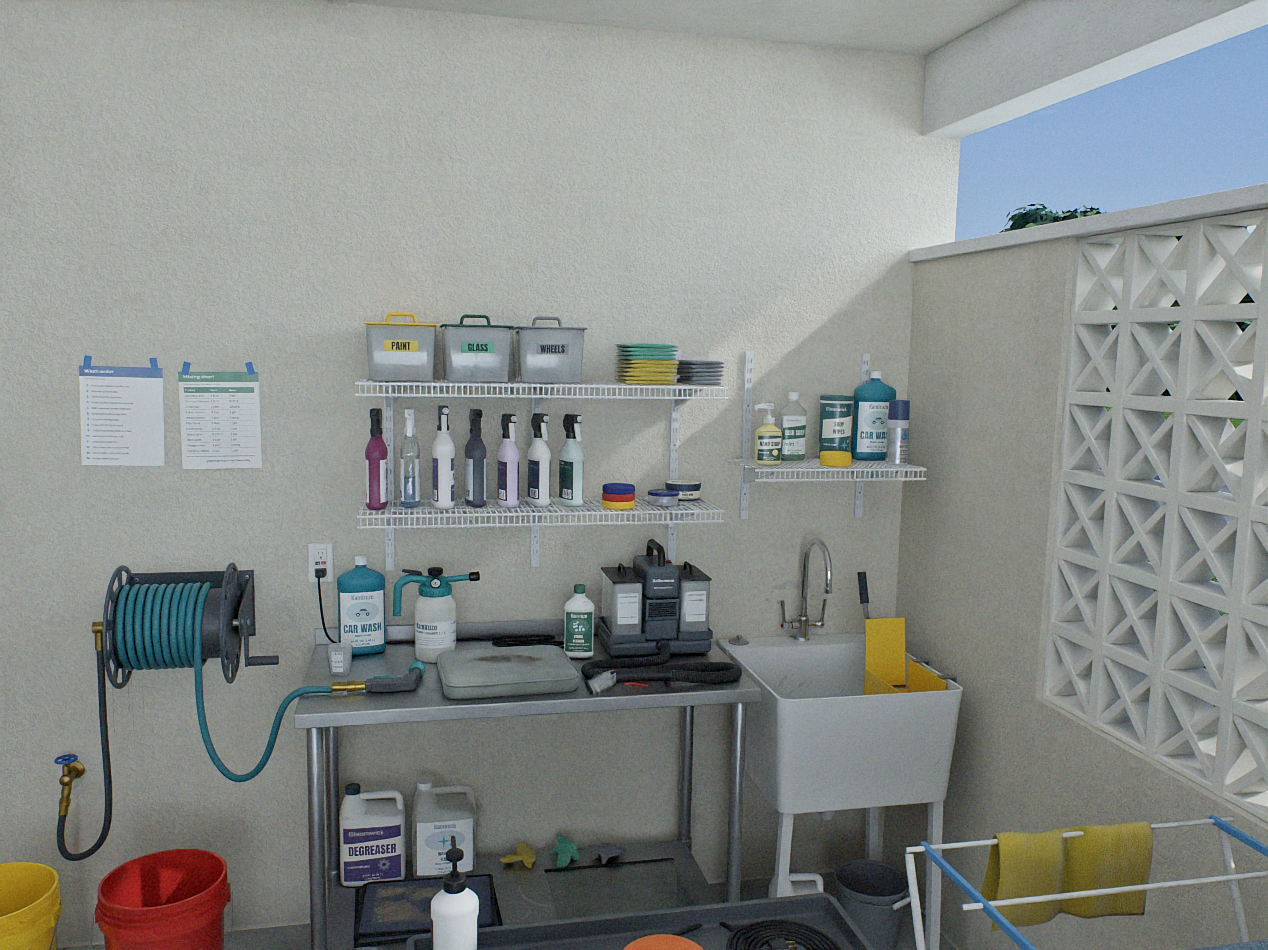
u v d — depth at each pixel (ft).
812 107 10.385
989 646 9.489
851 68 10.421
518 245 9.921
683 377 9.937
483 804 10.572
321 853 8.337
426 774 10.398
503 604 10.346
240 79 9.197
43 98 8.877
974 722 9.752
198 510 9.591
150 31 8.991
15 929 7.876
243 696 9.901
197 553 9.639
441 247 9.766
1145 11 7.425
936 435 10.416
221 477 9.598
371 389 8.828
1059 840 6.111
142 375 9.331
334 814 9.984
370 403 9.808
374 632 9.622
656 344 9.449
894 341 10.910
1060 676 8.762
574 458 9.518
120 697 9.654
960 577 9.981
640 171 10.087
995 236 9.228
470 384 9.022
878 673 10.254
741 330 10.523
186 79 9.102
